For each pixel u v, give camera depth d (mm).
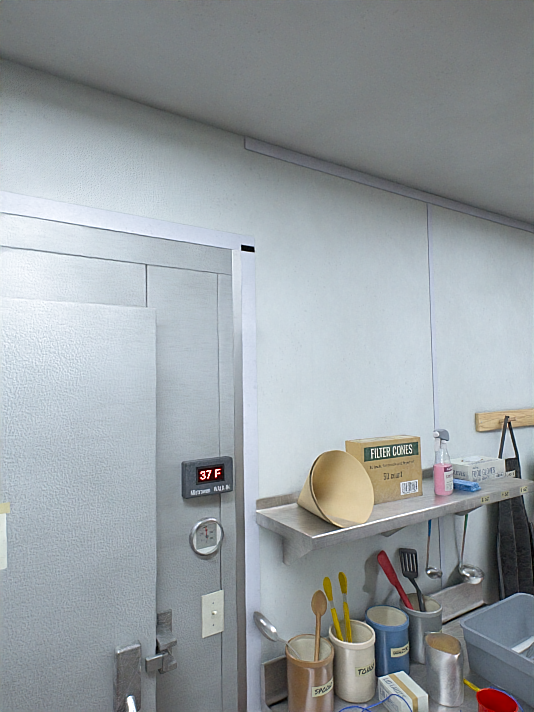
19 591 977
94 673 1048
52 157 1141
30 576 989
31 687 981
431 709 1313
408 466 1527
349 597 1581
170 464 1262
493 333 2131
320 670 1265
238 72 1150
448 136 1475
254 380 1418
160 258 1279
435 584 1822
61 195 1147
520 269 2283
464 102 1296
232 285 1398
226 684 1321
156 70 1139
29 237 1105
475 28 1026
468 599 1870
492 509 2053
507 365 2179
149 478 1137
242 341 1403
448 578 1866
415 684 1326
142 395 1138
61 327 1046
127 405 1117
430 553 1816
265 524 1351
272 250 1484
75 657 1029
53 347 1035
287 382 1489
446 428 1912
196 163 1353
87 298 1167
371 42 1058
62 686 1013
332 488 1404
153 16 974
